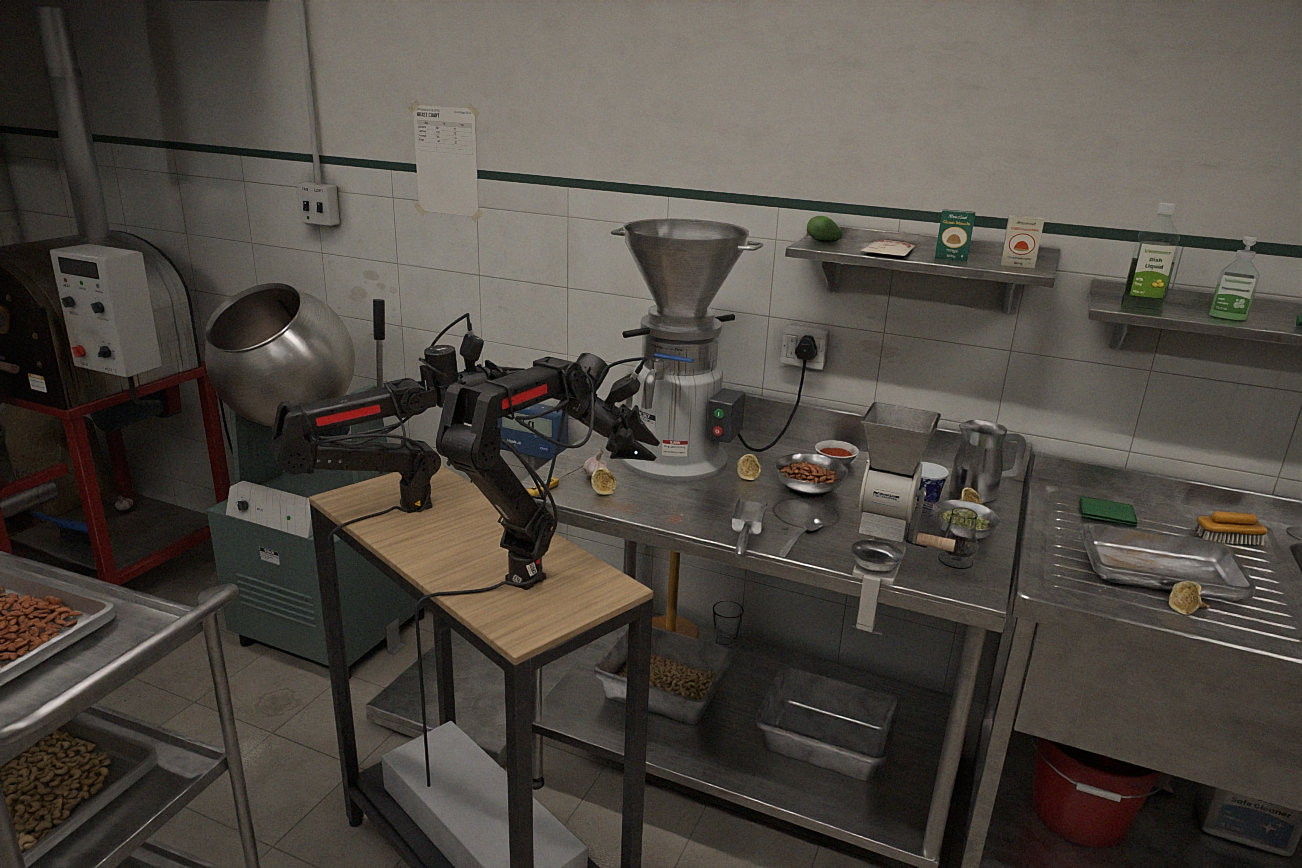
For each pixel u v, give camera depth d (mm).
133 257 2508
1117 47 1861
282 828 2247
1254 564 1853
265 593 2759
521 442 2701
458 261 2699
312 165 2800
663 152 2330
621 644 2511
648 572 2802
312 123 2718
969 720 2522
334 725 2600
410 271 2784
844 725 2353
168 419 3491
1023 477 2218
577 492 2075
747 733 2312
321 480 2951
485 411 1373
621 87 2317
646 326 2093
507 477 1487
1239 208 1869
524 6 2349
